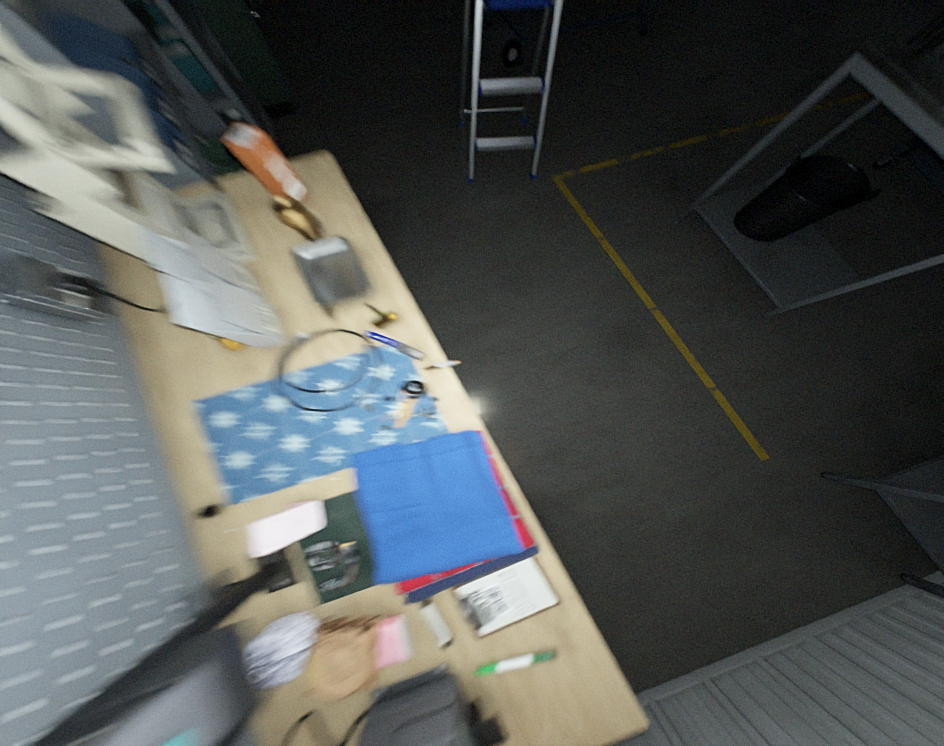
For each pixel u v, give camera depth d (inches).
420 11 81.18
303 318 23.81
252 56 60.64
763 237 56.33
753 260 56.73
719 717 41.70
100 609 14.14
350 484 21.05
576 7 81.74
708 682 45.78
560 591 19.62
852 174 48.89
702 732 40.69
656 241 65.59
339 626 17.56
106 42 29.03
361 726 17.99
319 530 20.31
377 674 17.11
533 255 64.71
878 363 59.60
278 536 17.71
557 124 72.72
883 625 46.45
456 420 22.06
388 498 19.89
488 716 18.13
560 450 55.64
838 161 48.76
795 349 60.19
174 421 21.97
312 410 21.85
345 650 16.53
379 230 65.96
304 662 17.41
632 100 74.48
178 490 20.92
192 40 36.20
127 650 14.27
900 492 44.75
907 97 33.21
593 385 58.40
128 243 19.91
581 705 18.26
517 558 19.24
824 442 56.14
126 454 18.46
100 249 25.11
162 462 20.21
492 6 42.78
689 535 52.51
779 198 49.61
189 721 8.37
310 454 21.46
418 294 62.57
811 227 58.39
